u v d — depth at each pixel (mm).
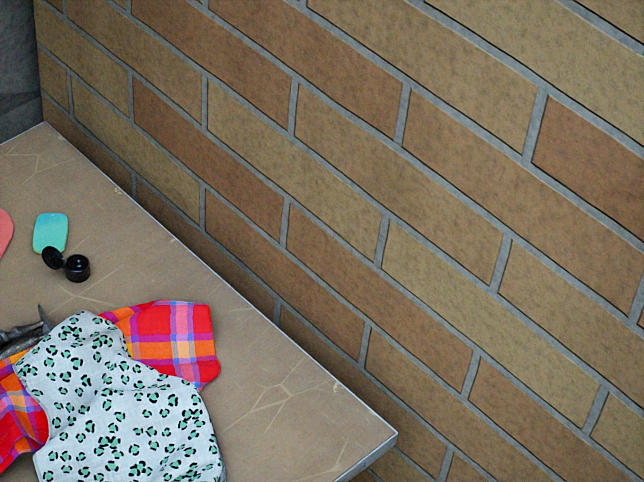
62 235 1395
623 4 816
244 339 1323
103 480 1173
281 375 1294
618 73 850
